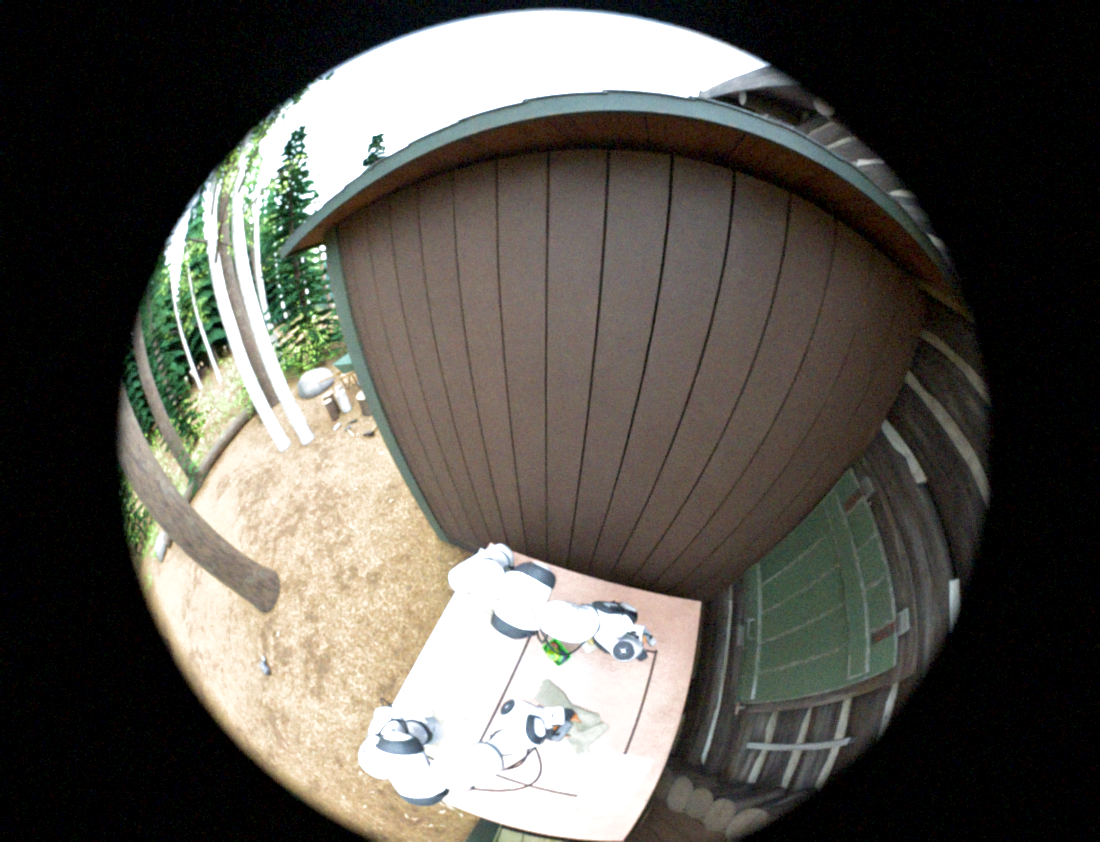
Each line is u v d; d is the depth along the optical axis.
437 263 0.618
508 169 0.399
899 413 0.318
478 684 0.782
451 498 1.507
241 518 1.817
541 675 0.835
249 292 1.371
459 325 0.740
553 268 0.553
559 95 0.164
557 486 1.072
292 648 1.041
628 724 0.647
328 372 4.349
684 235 0.405
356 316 0.843
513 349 0.738
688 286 0.476
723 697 0.692
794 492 0.679
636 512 1.012
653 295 0.520
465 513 1.574
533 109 0.195
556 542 1.397
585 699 0.751
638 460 0.843
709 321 0.507
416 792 0.136
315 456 2.805
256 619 1.048
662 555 1.156
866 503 0.399
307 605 1.403
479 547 1.899
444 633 0.941
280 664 0.859
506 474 1.142
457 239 0.556
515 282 0.603
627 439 0.852
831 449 0.533
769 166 0.207
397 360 0.926
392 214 0.524
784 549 0.772
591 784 0.423
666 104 0.137
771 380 0.521
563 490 1.076
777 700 0.369
